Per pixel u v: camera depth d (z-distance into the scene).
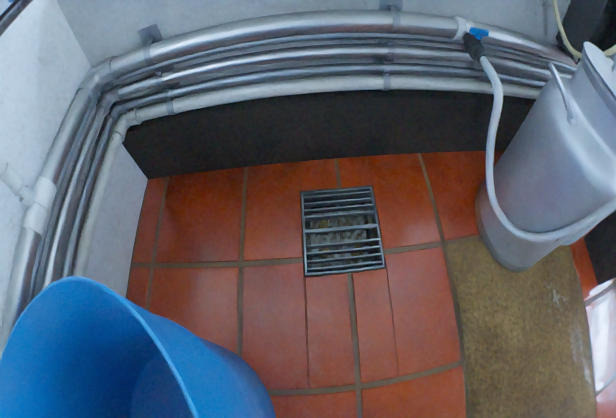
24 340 0.269
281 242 0.819
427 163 0.898
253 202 0.890
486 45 0.585
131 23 0.552
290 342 0.687
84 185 0.577
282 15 0.562
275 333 0.701
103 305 0.363
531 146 0.486
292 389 0.631
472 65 0.679
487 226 0.711
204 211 0.891
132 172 0.874
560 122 0.377
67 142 0.495
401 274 0.738
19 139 0.379
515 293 0.651
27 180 0.407
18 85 0.359
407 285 0.722
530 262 0.614
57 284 0.281
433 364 0.611
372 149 0.904
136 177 0.900
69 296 0.313
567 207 0.408
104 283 0.671
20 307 0.318
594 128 0.306
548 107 0.413
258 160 0.932
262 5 0.571
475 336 0.622
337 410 0.593
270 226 0.846
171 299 0.762
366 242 0.806
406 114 0.773
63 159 0.484
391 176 0.887
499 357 0.577
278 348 0.682
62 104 0.517
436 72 0.659
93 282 0.273
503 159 0.642
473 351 0.604
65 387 0.356
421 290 0.709
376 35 0.607
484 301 0.662
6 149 0.341
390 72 0.670
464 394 0.555
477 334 0.623
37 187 0.409
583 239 0.667
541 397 0.479
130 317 0.438
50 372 0.322
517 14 0.506
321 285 0.750
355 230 0.897
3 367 0.220
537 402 0.476
